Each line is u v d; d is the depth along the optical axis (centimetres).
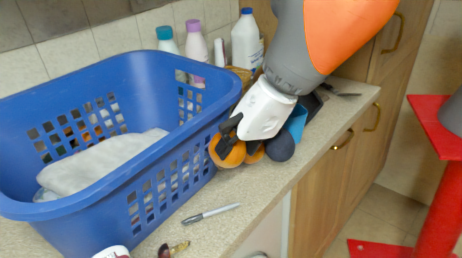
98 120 89.7
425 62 156.8
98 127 94.8
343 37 45.1
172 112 96.9
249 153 68.1
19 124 76.2
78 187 71.7
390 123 168.1
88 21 94.7
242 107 57.1
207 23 129.8
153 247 69.2
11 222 77.7
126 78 93.6
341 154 122.0
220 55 123.6
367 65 116.4
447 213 117.5
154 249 68.9
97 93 88.1
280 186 80.9
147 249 69.0
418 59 158.0
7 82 85.1
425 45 153.7
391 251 167.0
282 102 54.8
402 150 184.0
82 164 80.5
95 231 57.4
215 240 69.6
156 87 96.3
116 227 60.5
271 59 51.8
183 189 81.4
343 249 170.0
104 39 99.9
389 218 184.0
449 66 151.8
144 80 95.7
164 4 111.8
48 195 75.2
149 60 93.6
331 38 45.3
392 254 165.7
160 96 97.0
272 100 54.5
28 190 79.1
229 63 135.1
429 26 149.5
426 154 176.9
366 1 42.0
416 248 135.5
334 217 146.5
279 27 50.4
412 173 186.9
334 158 117.1
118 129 94.7
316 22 45.0
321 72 50.0
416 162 182.4
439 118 103.4
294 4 46.5
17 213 47.2
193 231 71.7
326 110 107.0
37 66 88.8
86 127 93.3
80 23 93.3
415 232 176.7
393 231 177.5
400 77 150.4
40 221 52.5
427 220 126.1
